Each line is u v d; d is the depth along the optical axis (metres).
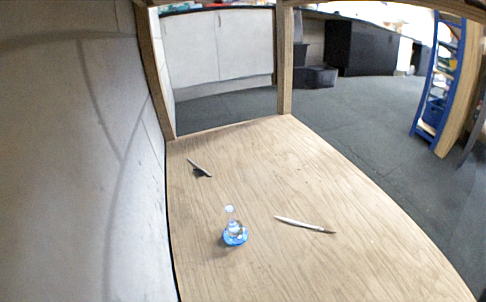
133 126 0.368
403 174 0.773
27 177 0.065
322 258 0.326
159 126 0.693
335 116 1.346
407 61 2.693
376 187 0.466
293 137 0.715
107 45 0.250
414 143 0.988
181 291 0.279
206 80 1.737
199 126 1.318
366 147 0.995
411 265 0.251
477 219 0.386
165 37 1.369
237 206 0.462
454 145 0.912
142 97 0.496
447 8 0.121
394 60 2.532
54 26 0.091
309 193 0.481
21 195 0.055
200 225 0.417
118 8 0.293
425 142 0.985
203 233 0.398
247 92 1.880
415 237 0.305
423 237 0.296
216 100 1.740
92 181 0.164
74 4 0.118
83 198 0.137
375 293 0.232
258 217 0.431
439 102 1.016
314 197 0.467
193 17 1.358
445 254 0.361
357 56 2.207
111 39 0.269
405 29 2.929
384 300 0.212
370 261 0.295
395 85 2.224
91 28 0.180
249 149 0.665
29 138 0.073
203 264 0.333
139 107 0.446
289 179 0.531
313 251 0.343
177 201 0.480
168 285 0.260
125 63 0.360
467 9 0.081
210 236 0.391
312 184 0.507
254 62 1.806
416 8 2.650
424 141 0.997
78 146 0.149
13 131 0.055
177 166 0.606
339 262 0.311
